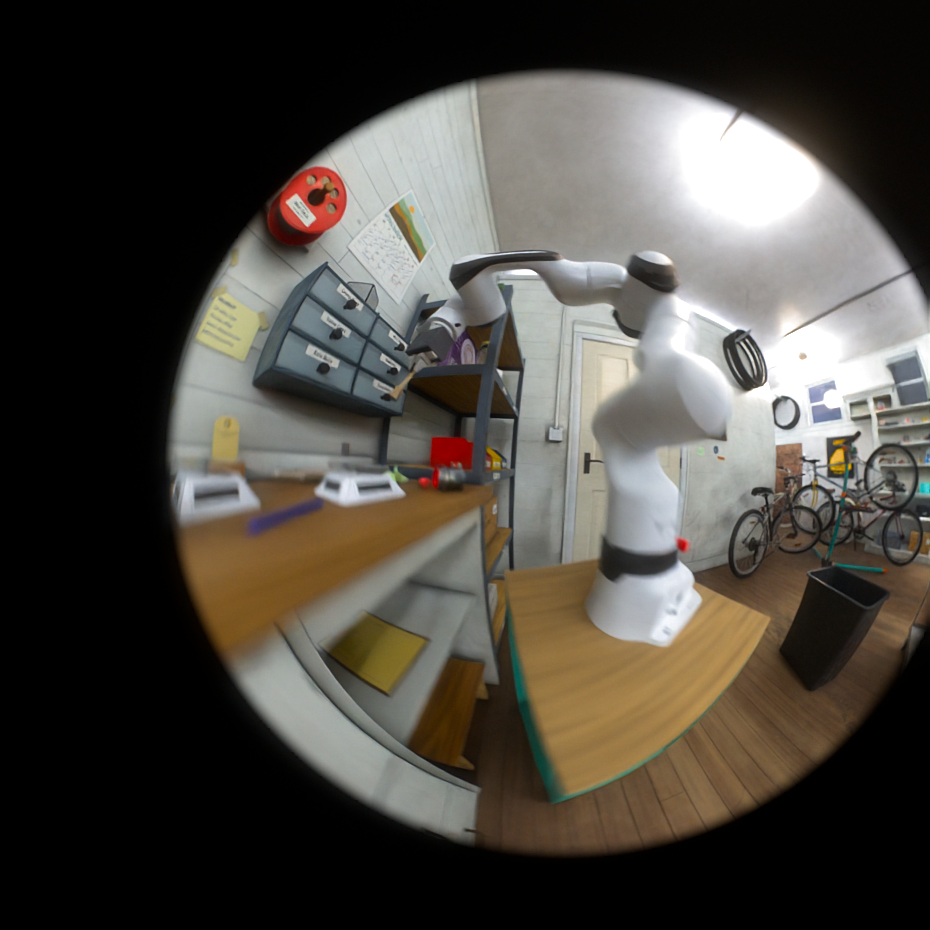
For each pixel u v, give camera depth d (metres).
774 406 2.357
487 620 0.462
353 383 0.251
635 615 0.190
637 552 0.204
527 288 1.245
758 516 1.154
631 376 1.312
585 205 0.611
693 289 1.199
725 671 0.096
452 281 0.250
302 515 0.079
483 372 0.513
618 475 0.244
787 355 1.474
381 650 0.167
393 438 0.552
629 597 0.200
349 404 0.287
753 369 1.444
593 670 0.139
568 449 1.231
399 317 0.436
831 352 0.885
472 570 0.450
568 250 1.034
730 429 1.410
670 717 0.066
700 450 1.358
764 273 0.662
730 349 1.278
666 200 0.448
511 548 1.070
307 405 0.202
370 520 0.124
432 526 0.202
